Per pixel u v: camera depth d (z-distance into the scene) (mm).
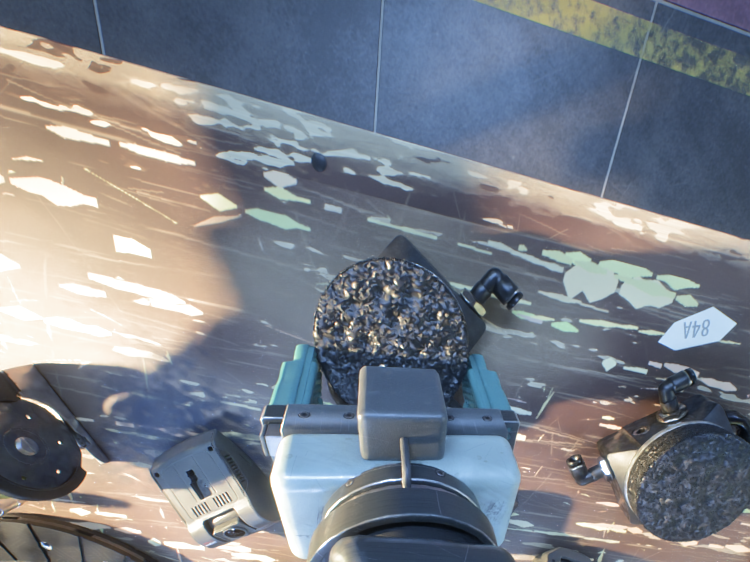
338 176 245
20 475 261
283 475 143
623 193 901
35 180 238
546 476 353
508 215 259
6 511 313
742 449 275
